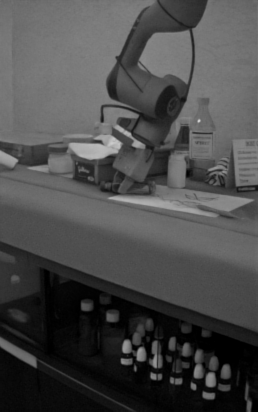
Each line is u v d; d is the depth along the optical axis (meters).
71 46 2.200
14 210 1.421
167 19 1.255
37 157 1.893
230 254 1.016
